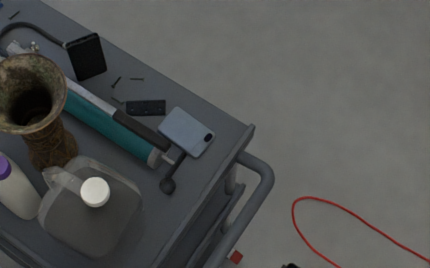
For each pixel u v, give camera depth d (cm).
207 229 165.4
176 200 131.5
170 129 135.7
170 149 135.5
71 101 133.3
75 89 128.8
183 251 163.2
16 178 114.9
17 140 135.8
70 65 142.6
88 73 139.4
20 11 147.8
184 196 131.8
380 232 219.4
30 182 122.7
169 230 129.1
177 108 137.6
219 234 202.3
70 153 132.2
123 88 140.6
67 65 142.6
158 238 128.5
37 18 147.1
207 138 135.2
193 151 134.2
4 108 114.7
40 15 147.4
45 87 116.9
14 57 113.8
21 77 115.9
